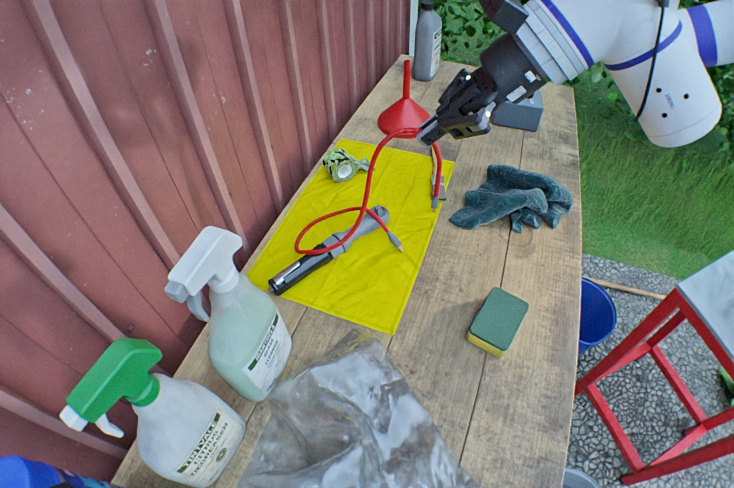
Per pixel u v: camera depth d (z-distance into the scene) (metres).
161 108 0.454
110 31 0.344
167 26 0.400
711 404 1.226
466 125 0.424
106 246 0.423
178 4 0.420
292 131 0.807
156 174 0.478
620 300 1.579
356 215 0.746
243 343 0.421
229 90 0.574
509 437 0.475
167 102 0.460
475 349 0.564
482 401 0.511
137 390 0.294
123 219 0.441
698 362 1.351
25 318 0.327
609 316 1.278
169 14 0.413
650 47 0.318
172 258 0.528
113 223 0.426
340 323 0.597
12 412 0.316
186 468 0.364
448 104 0.471
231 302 0.398
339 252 0.658
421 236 0.710
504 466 0.450
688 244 1.776
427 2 0.943
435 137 0.483
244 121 0.637
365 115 0.983
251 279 0.652
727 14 0.346
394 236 0.678
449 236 0.711
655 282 1.632
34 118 0.294
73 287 0.369
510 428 0.483
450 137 0.915
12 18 0.240
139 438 0.341
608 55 0.355
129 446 0.516
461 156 0.866
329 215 0.735
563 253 0.680
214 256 0.355
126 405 0.501
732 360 0.648
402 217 0.741
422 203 0.766
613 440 1.187
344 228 0.725
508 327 0.551
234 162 0.643
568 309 0.602
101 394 0.255
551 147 0.892
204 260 0.341
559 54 0.353
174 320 0.583
